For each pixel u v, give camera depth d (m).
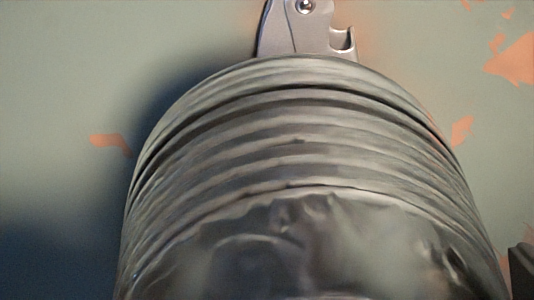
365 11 0.281
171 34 0.290
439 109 0.296
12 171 0.321
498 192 0.309
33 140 0.314
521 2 0.276
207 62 0.294
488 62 0.286
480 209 0.313
